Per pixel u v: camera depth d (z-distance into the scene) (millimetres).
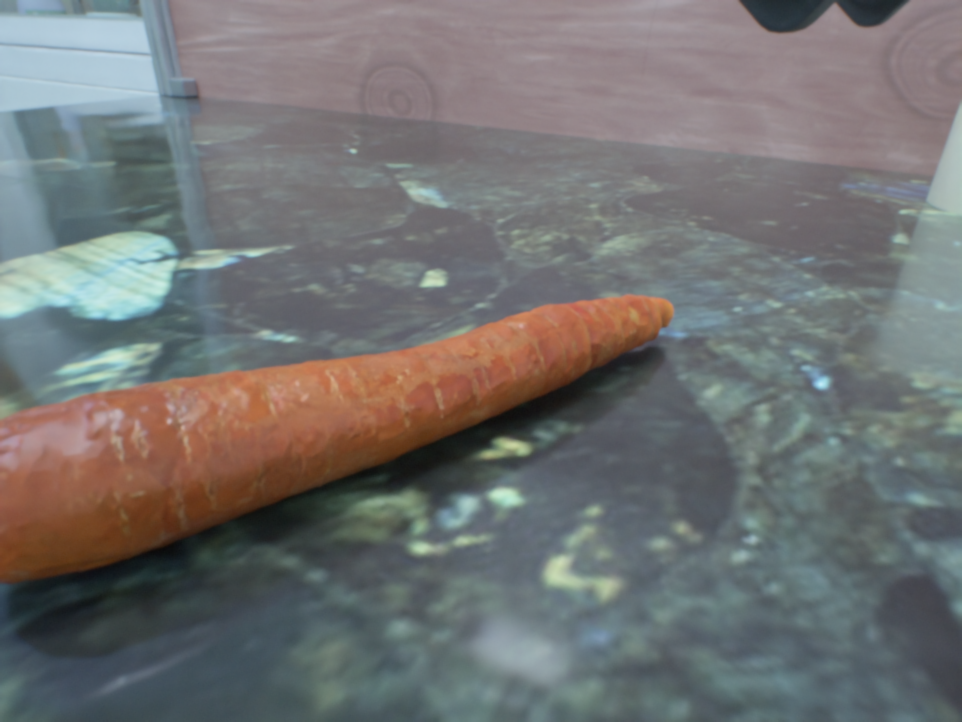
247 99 644
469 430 143
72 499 90
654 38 450
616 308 166
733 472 132
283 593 102
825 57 409
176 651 92
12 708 84
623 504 123
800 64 417
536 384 143
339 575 105
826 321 202
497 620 98
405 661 92
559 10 472
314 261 237
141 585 102
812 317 204
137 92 853
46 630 94
